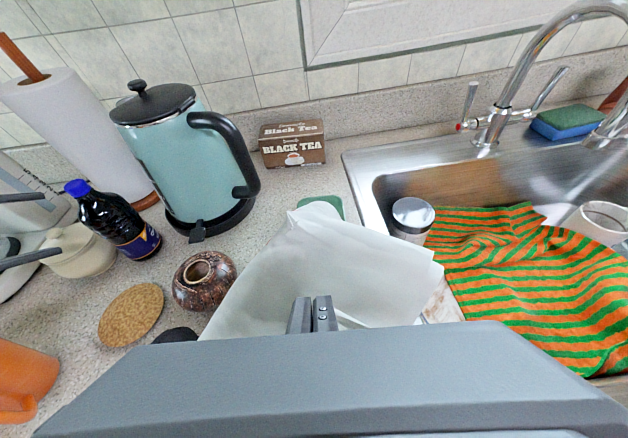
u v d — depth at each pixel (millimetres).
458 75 538
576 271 497
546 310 470
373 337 57
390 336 56
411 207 512
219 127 324
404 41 471
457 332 56
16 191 427
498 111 469
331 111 557
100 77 474
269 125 541
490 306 475
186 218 431
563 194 605
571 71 547
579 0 328
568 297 479
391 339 55
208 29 434
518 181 560
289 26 442
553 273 512
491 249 538
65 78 373
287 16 432
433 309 492
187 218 431
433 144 551
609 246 489
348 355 51
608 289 428
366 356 50
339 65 506
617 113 304
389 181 525
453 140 552
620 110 301
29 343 365
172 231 476
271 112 545
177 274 340
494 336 53
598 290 439
